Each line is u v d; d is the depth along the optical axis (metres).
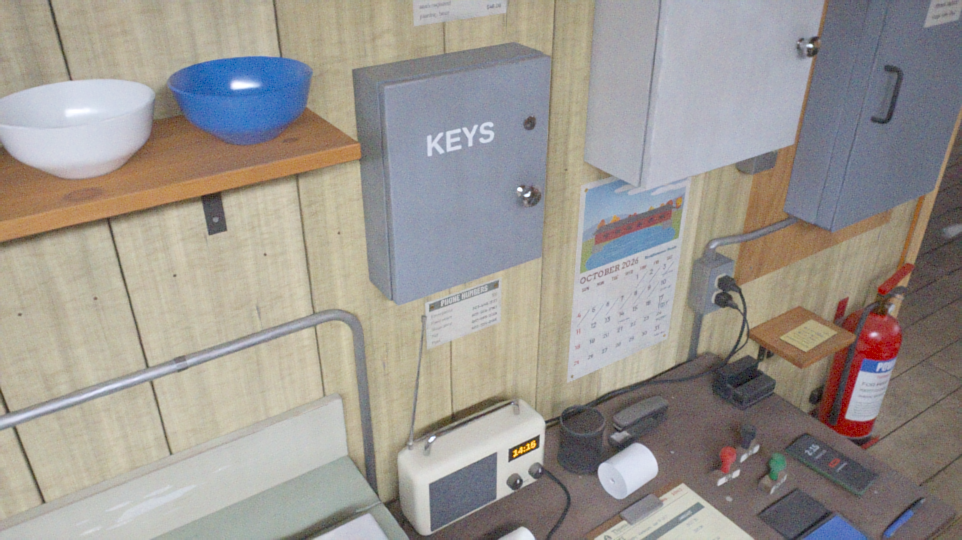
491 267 1.165
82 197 0.706
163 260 0.970
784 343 1.804
